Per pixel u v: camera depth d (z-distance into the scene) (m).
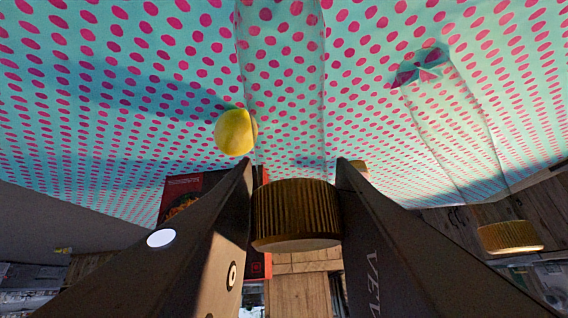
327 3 0.211
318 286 0.860
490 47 0.265
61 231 3.377
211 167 0.473
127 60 0.248
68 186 0.505
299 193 0.073
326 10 0.216
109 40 0.227
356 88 0.306
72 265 4.948
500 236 0.172
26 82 0.264
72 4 0.198
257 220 0.076
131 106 0.307
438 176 0.603
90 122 0.329
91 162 0.424
